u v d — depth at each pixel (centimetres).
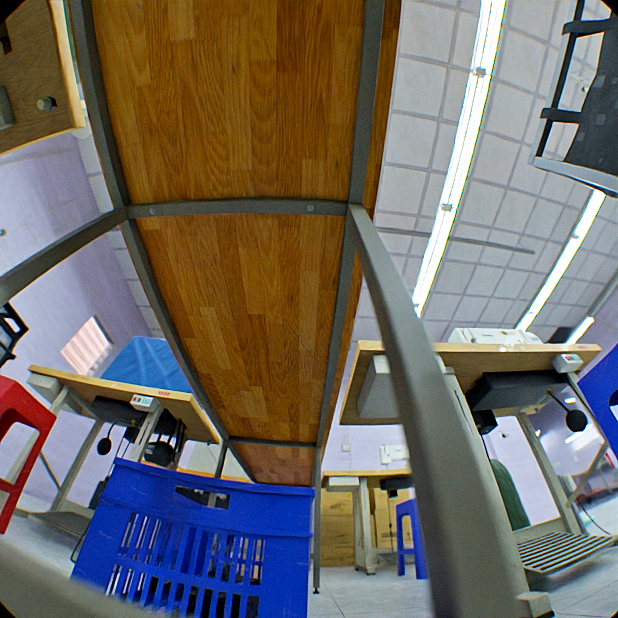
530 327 416.5
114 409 104.0
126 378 117.5
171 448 110.9
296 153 42.6
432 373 14.7
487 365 79.9
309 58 31.6
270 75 33.4
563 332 450.3
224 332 74.5
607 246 287.3
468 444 10.9
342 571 141.9
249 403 102.8
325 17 27.0
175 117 37.2
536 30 137.0
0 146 32.6
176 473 38.1
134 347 136.8
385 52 30.2
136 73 30.9
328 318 69.6
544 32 135.9
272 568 28.7
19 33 19.4
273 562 29.4
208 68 32.0
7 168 145.4
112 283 336.1
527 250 279.1
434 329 424.4
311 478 176.9
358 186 43.8
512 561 34.2
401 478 179.1
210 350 80.5
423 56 177.9
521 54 157.3
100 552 25.4
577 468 454.8
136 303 401.9
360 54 30.8
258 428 120.1
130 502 32.9
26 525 57.8
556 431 555.6
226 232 53.5
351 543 189.7
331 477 171.9
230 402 103.2
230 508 35.4
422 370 14.9
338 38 29.2
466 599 5.7
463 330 106.8
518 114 199.4
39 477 185.5
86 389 105.4
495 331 107.6
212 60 31.1
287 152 42.5
